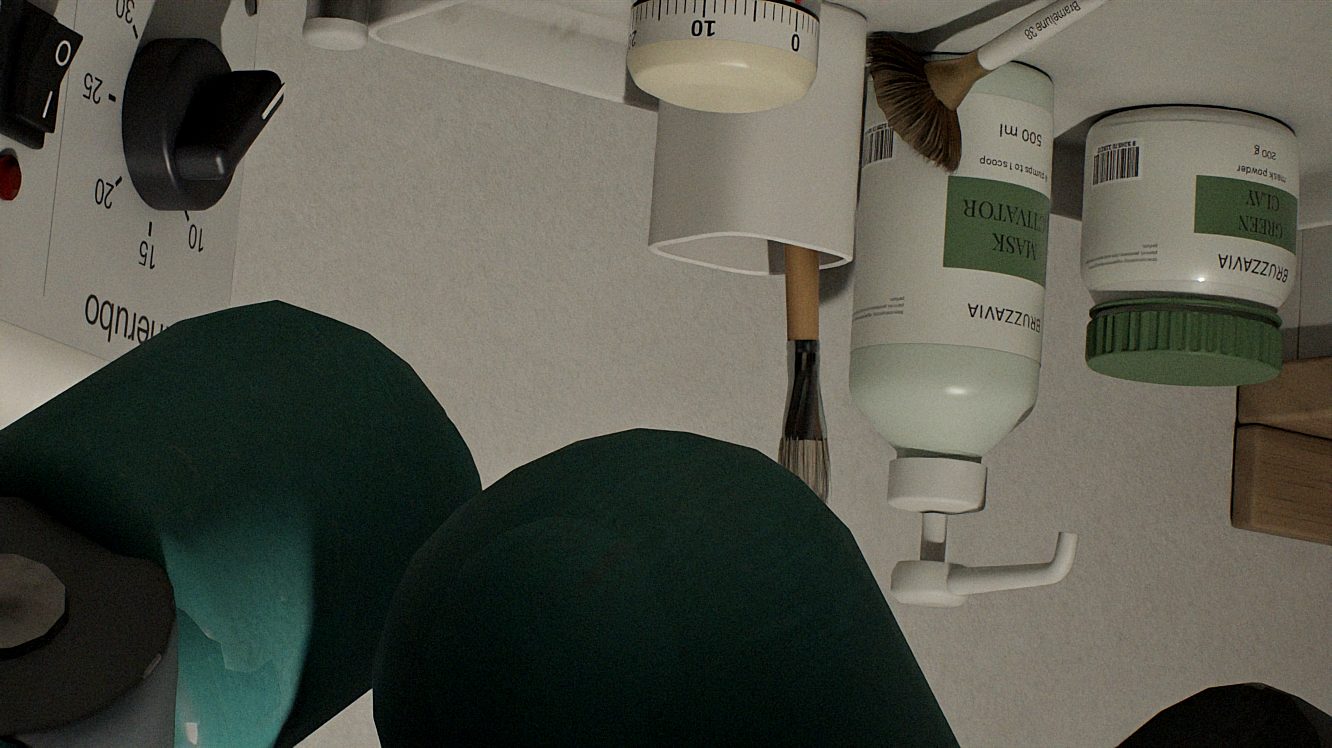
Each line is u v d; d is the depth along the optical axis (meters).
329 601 0.145
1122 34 1.120
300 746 1.180
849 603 0.119
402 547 0.149
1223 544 1.472
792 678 0.116
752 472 0.121
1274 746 0.094
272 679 0.144
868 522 1.347
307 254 1.200
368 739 1.197
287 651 0.144
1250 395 1.474
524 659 0.115
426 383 1.225
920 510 1.171
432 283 1.231
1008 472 1.396
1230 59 1.138
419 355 1.225
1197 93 1.191
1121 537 1.433
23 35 0.619
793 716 0.116
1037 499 1.405
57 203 0.643
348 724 1.193
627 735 0.114
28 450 0.144
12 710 0.132
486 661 0.116
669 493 0.119
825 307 1.343
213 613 0.141
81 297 0.653
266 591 0.143
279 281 1.192
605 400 1.273
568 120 1.274
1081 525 1.419
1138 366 1.229
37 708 0.132
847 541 0.122
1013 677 1.388
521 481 0.122
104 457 0.143
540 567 0.117
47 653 0.135
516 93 1.261
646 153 1.295
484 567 0.118
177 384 0.148
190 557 0.141
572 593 0.115
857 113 1.118
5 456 0.145
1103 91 1.201
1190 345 1.192
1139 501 1.442
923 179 1.158
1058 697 1.403
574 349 1.267
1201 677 1.456
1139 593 1.437
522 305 1.254
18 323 0.629
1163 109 1.208
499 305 1.248
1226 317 1.195
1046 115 1.175
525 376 1.252
